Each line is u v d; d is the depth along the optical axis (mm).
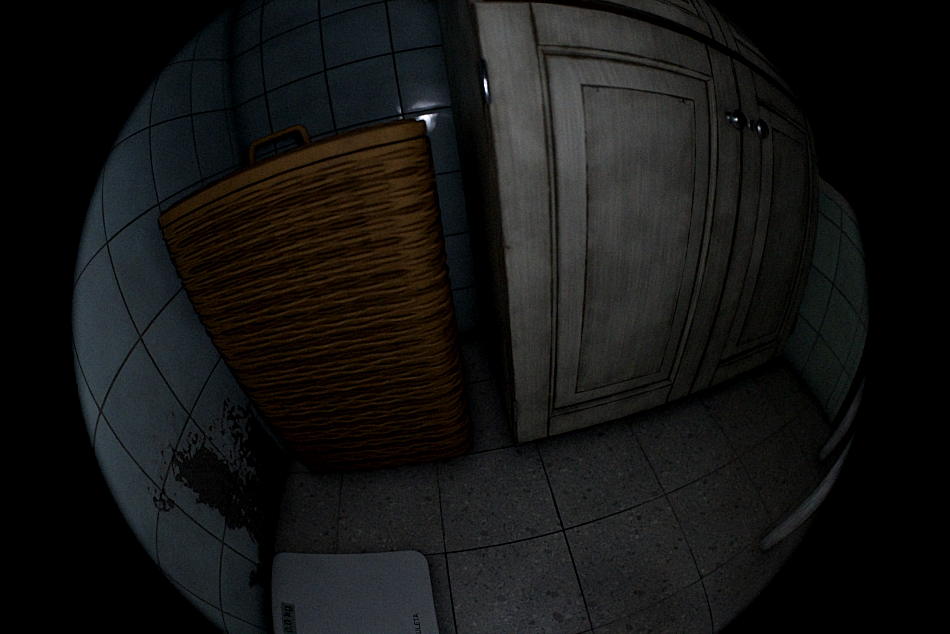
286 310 403
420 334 453
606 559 425
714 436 565
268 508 514
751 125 310
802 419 498
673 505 473
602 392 568
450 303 489
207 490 362
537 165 342
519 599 395
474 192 547
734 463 497
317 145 299
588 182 359
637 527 459
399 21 505
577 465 590
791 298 533
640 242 410
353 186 330
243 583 328
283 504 563
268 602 358
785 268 474
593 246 406
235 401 518
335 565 438
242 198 309
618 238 403
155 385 313
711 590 298
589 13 240
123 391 237
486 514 535
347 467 614
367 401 506
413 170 335
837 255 395
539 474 588
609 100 305
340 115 611
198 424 395
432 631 341
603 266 423
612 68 286
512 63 276
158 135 288
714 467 507
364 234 365
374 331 435
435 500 568
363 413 525
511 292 426
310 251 360
